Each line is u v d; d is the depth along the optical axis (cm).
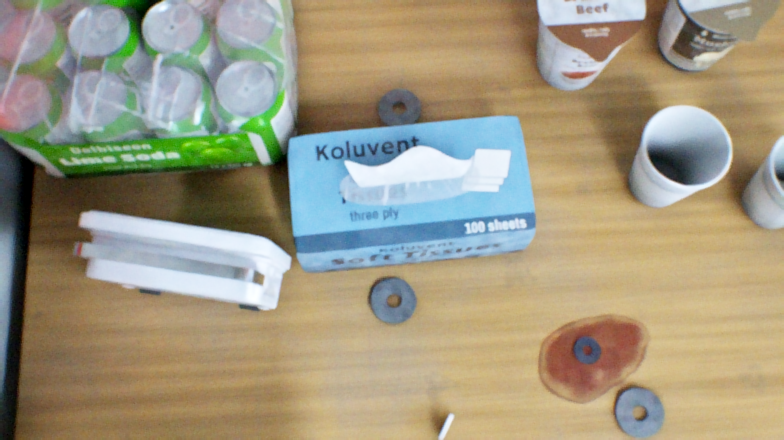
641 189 73.7
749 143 78.4
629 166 77.7
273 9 69.9
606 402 71.0
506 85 80.4
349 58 81.4
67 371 72.0
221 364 72.1
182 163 74.2
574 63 73.2
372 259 71.3
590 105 79.7
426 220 68.3
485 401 71.1
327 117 79.4
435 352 72.4
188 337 72.9
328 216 68.5
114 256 61.5
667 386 71.4
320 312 73.5
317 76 80.8
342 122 79.2
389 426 70.5
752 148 78.2
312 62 81.2
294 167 69.8
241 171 77.7
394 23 82.5
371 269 74.7
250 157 74.0
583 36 69.8
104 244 64.9
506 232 68.0
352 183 69.3
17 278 77.1
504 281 74.3
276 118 68.7
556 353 72.3
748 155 78.0
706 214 76.2
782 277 74.4
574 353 72.2
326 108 79.7
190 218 76.3
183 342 72.8
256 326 73.2
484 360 72.2
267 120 68.1
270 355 72.4
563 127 79.0
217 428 70.5
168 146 70.2
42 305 73.8
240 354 72.4
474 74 80.8
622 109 79.5
